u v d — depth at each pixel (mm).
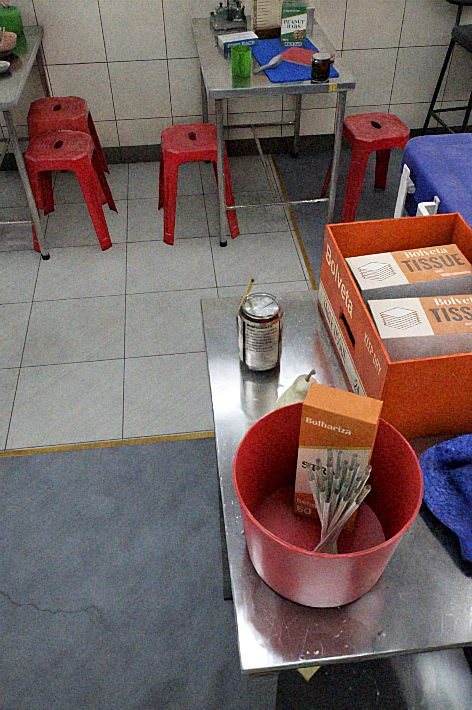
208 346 983
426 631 668
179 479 2072
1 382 2392
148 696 1604
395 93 3512
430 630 669
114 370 2433
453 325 820
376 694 1035
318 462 607
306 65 2624
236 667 1652
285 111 3511
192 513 1981
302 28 2750
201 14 3119
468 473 764
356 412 618
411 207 1427
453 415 827
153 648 1689
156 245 3028
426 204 1273
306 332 1004
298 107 3444
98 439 2193
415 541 743
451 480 796
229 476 810
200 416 2264
